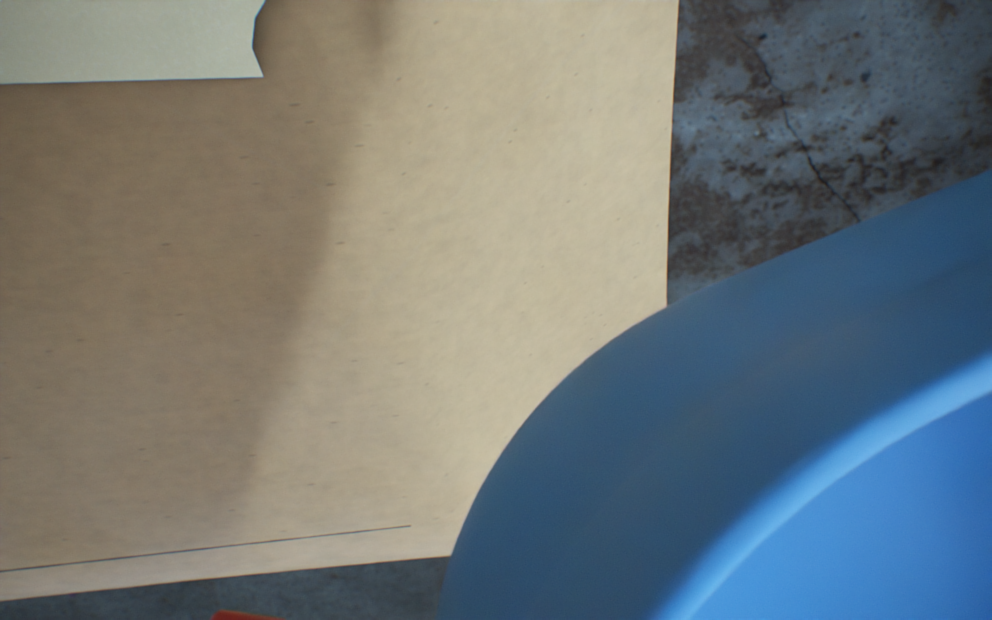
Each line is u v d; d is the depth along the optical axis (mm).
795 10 1210
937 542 117
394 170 168
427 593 1800
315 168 167
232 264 177
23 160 162
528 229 191
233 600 1767
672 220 1374
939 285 70
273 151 164
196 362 189
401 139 166
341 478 210
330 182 169
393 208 173
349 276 180
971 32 1246
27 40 149
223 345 187
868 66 1262
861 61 1257
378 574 1758
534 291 200
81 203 167
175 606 1764
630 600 61
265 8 150
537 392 216
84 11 147
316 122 162
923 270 75
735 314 79
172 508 211
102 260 174
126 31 149
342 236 175
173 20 149
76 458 200
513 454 84
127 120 159
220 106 159
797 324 74
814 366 66
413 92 163
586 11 173
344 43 155
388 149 166
